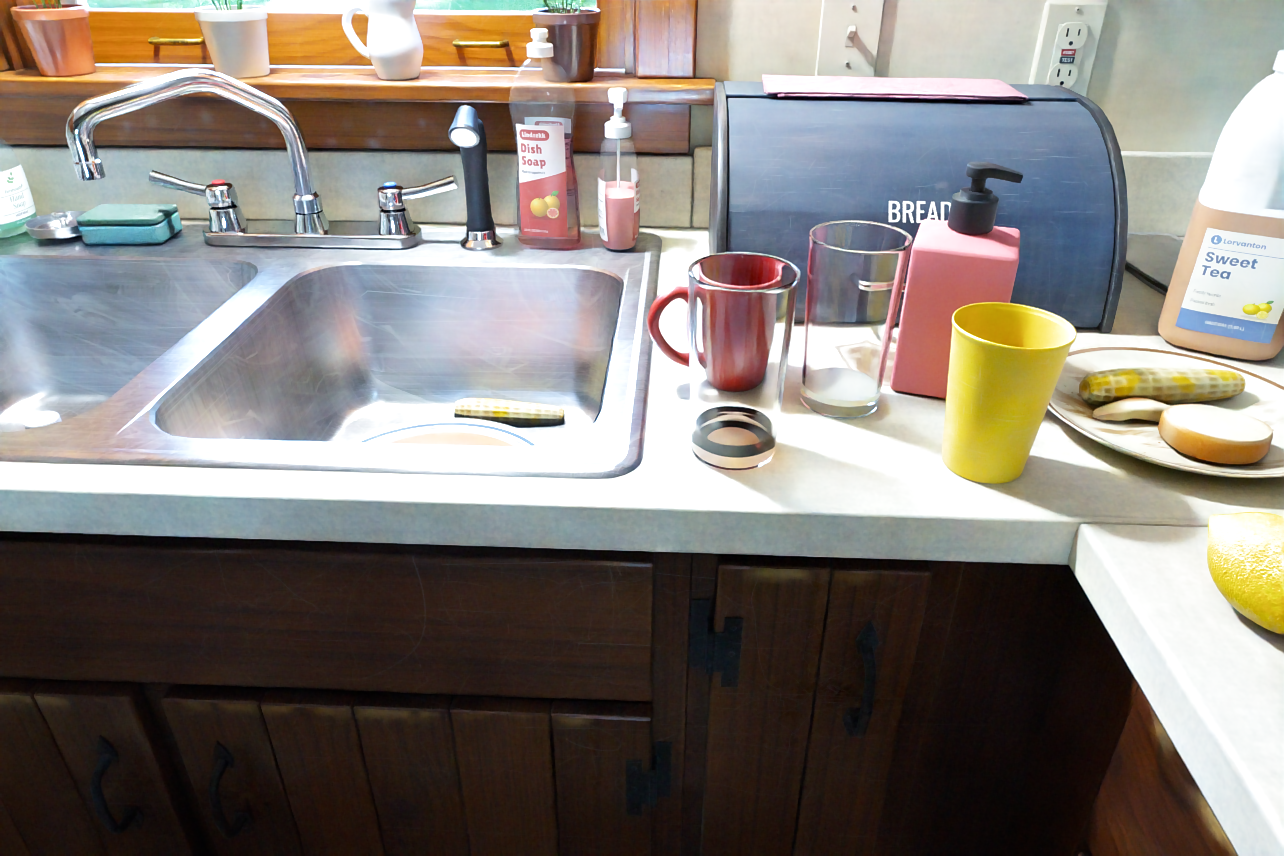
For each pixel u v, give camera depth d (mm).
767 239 835
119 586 685
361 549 662
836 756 742
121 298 1041
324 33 1096
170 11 1093
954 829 811
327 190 1124
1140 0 992
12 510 623
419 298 1023
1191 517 588
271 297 916
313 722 751
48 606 699
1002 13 1006
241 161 1110
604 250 1043
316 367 1011
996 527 590
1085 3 992
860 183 836
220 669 725
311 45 1104
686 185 1099
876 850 832
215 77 919
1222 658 476
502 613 680
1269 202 731
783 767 752
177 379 752
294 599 683
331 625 695
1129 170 1064
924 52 1030
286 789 798
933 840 821
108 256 1022
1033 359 562
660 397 732
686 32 1015
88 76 1048
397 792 792
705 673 729
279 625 697
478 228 1035
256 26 1018
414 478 626
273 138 1099
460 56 1102
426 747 760
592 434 674
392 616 687
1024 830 768
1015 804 790
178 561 669
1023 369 566
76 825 839
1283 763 417
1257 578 475
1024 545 596
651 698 720
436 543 620
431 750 762
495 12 1088
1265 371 777
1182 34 1007
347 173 1112
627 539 610
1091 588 566
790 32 1026
